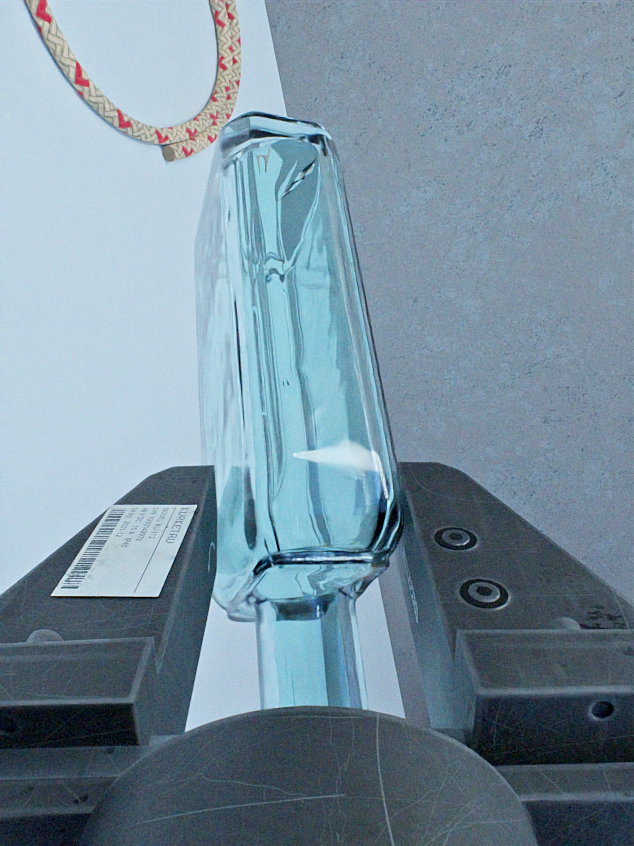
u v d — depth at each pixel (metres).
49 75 0.427
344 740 0.073
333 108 0.665
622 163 0.581
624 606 0.119
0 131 0.395
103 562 0.131
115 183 0.474
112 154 0.473
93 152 0.457
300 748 0.071
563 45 0.568
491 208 0.637
